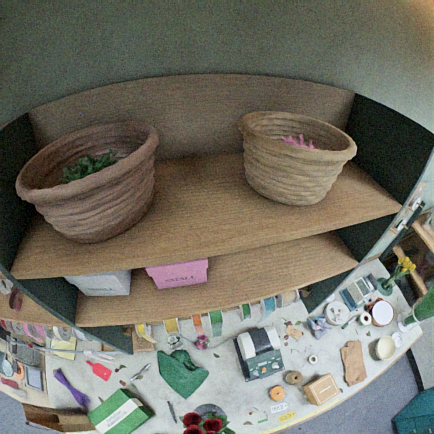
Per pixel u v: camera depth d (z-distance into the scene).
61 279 0.309
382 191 0.335
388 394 0.999
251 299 0.382
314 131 0.325
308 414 0.597
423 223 0.946
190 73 0.289
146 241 0.230
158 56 0.255
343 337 0.893
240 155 0.400
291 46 0.281
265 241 0.246
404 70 0.320
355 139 0.398
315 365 0.796
